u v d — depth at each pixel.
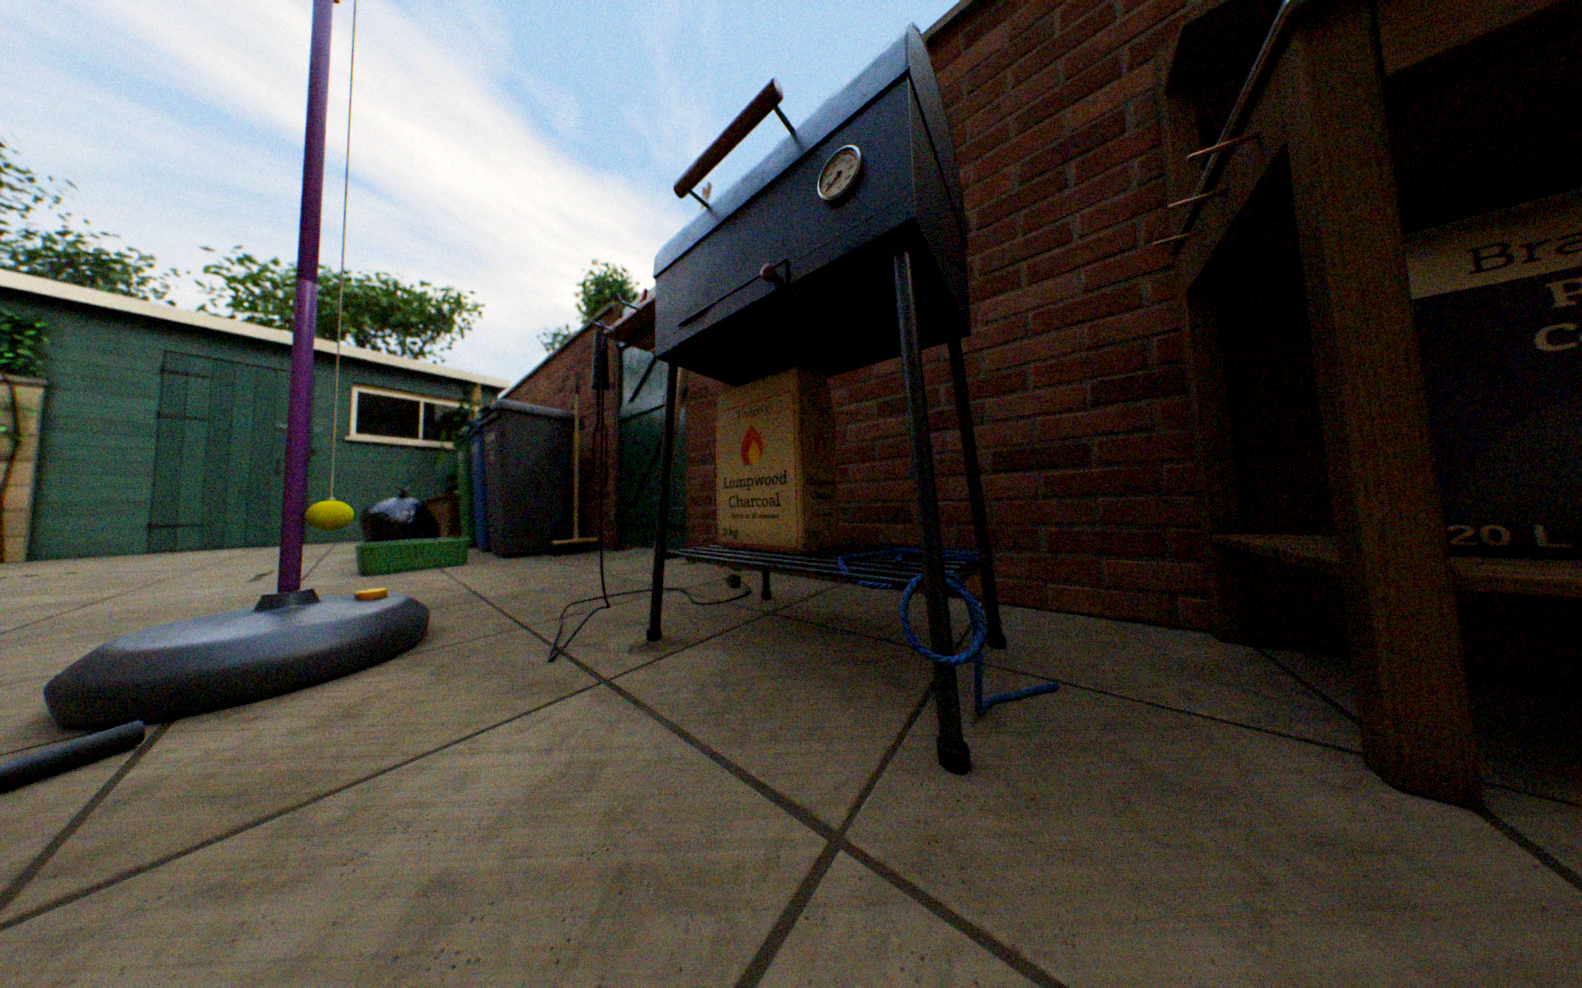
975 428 1.026
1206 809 0.322
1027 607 1.003
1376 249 0.352
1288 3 0.380
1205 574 0.726
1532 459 0.381
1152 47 0.812
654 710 0.506
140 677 0.497
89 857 0.302
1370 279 0.354
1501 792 0.333
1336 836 0.294
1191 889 0.257
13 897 0.274
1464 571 0.329
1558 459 0.372
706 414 1.839
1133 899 0.251
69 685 0.487
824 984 0.212
